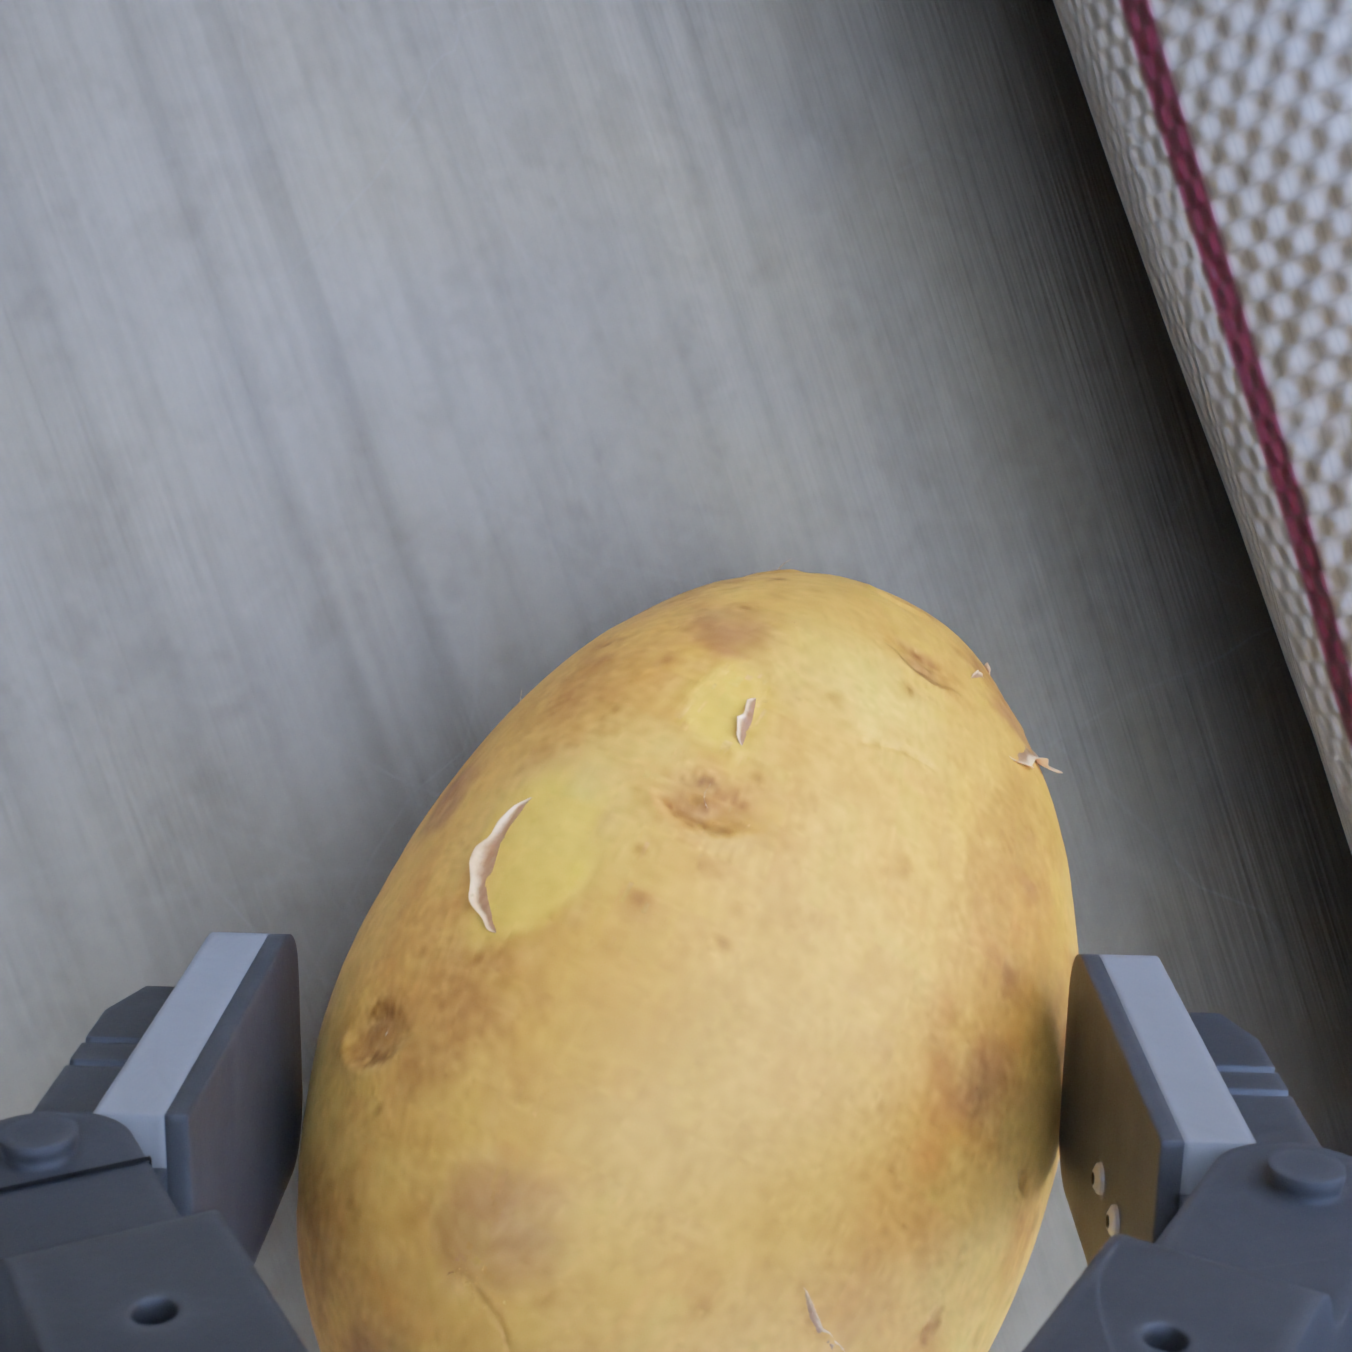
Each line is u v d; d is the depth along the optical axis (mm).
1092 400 269
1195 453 279
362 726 210
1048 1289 252
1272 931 278
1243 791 278
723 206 241
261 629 205
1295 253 204
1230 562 280
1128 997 165
